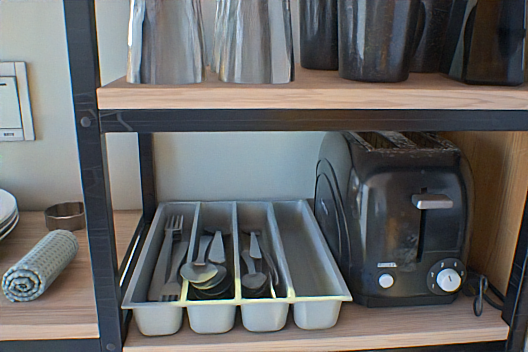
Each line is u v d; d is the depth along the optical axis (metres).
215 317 0.469
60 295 0.490
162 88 0.384
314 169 0.743
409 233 0.492
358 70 0.445
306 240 0.683
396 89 0.404
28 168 0.697
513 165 0.529
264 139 0.719
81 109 0.381
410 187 0.487
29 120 0.667
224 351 0.471
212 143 0.713
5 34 0.635
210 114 0.394
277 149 0.726
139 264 0.529
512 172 0.531
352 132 0.590
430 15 0.531
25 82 0.650
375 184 0.489
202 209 0.719
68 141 0.690
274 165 0.734
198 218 0.673
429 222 0.491
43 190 0.709
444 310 0.528
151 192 0.701
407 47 0.439
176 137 0.705
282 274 0.535
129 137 0.698
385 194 0.486
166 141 0.705
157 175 0.720
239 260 0.574
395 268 0.503
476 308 0.532
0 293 0.490
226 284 0.516
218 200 0.743
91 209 0.409
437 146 0.553
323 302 0.473
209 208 0.724
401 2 0.417
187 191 0.733
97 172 0.399
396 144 0.534
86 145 0.391
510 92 0.415
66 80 0.663
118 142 0.698
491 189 0.575
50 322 0.444
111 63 0.662
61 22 0.638
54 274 0.497
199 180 0.730
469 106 0.415
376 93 0.403
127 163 0.710
